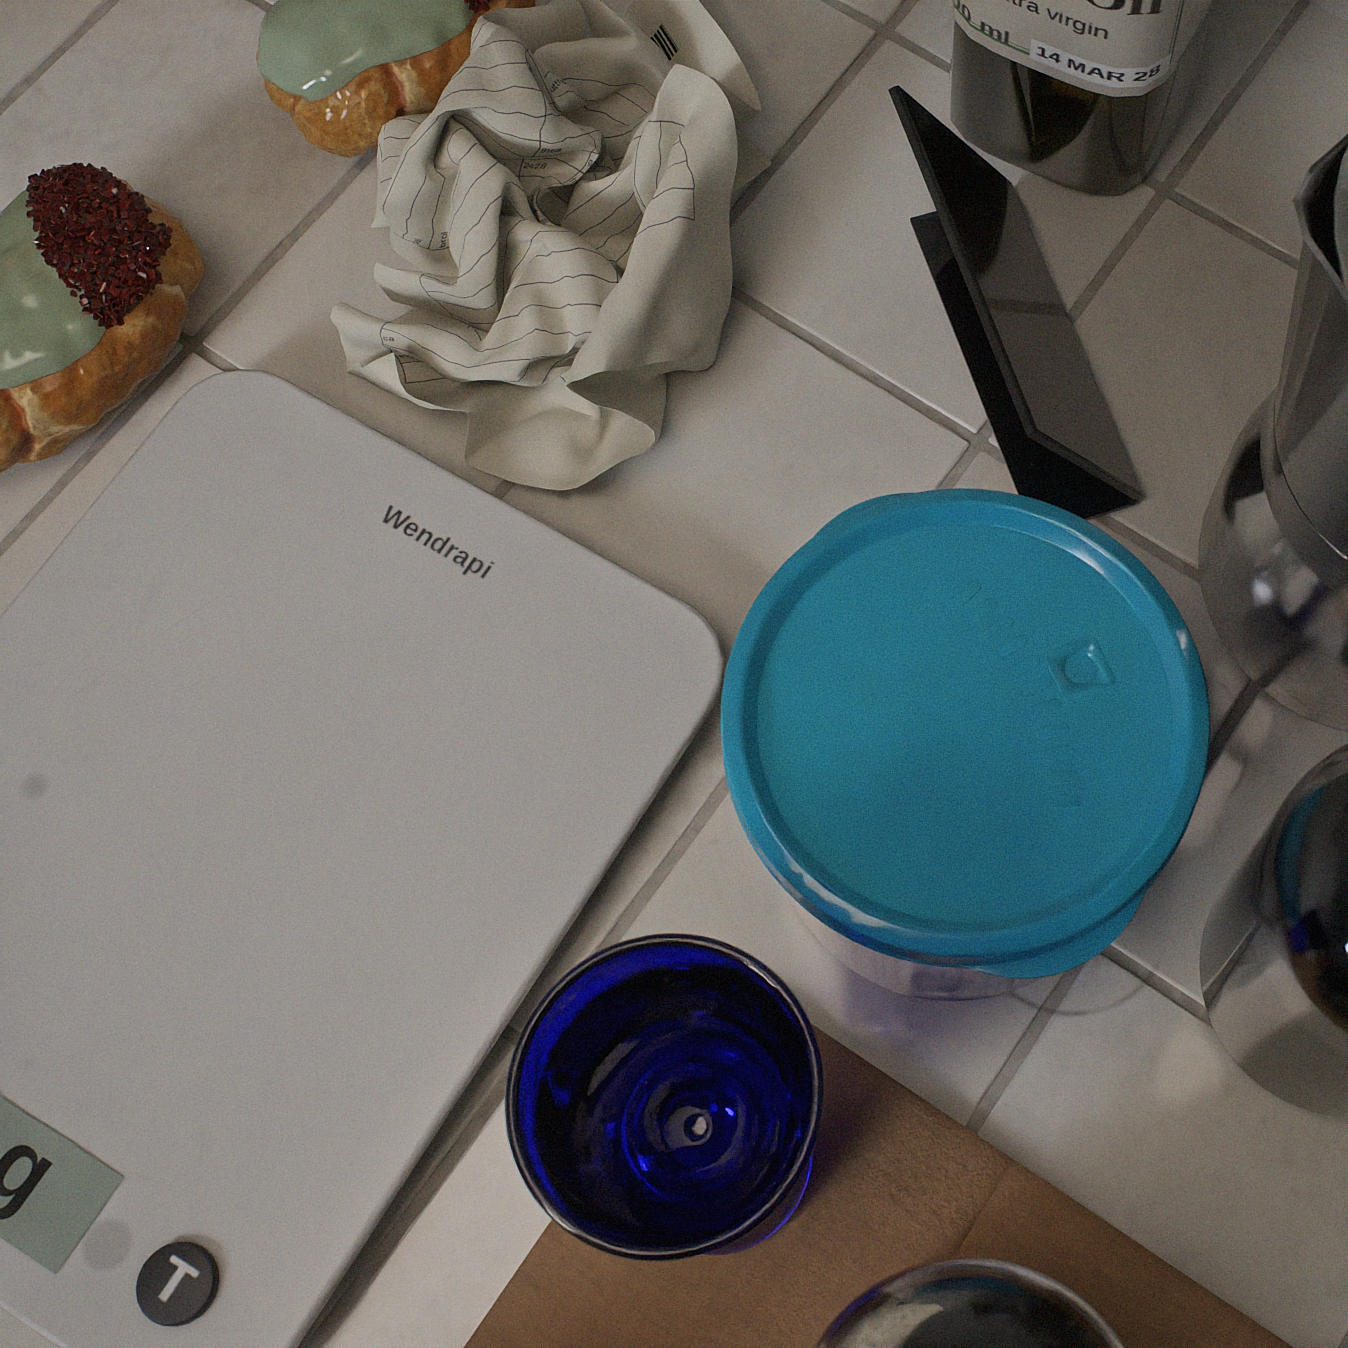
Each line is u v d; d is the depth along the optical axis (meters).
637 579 0.515
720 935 0.498
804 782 0.418
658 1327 0.458
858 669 0.428
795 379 0.559
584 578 0.514
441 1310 0.462
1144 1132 0.481
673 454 0.549
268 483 0.523
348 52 0.549
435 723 0.498
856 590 0.435
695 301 0.532
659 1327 0.458
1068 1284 0.463
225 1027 0.468
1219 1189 0.476
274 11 0.555
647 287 0.515
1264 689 0.521
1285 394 0.438
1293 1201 0.476
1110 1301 0.462
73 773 0.491
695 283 0.530
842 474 0.548
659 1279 0.462
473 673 0.504
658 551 0.537
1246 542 0.489
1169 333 0.567
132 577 0.512
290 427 0.529
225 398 0.532
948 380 0.560
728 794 0.512
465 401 0.530
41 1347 0.457
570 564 0.516
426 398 0.548
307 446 0.527
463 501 0.522
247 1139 0.458
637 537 0.539
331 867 0.483
